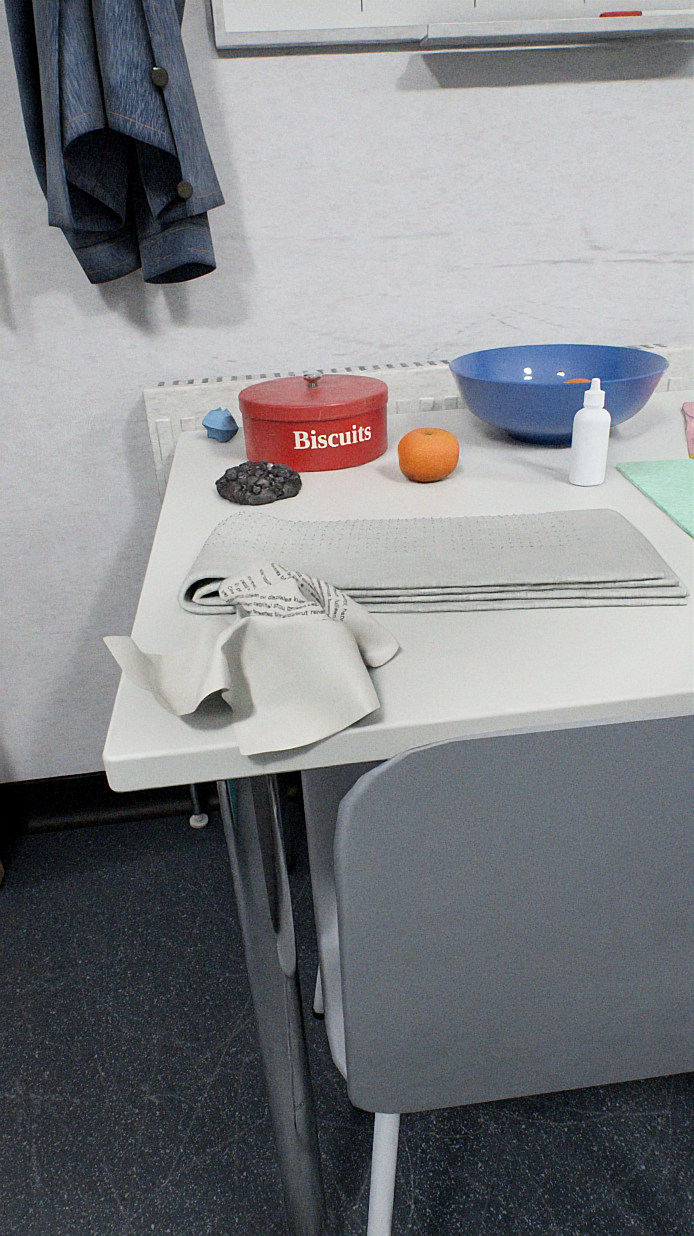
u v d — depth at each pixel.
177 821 1.420
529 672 0.464
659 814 0.308
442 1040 0.431
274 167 1.009
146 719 0.441
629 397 0.810
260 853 0.521
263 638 0.420
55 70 0.778
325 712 0.423
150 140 0.824
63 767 1.389
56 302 1.048
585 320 1.148
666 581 0.527
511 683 0.454
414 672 0.470
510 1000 0.406
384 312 1.107
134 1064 1.016
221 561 0.553
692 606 0.526
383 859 0.305
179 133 0.837
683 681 0.447
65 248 1.020
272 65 0.959
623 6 0.964
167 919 1.223
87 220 0.932
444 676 0.465
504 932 0.356
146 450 1.153
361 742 0.427
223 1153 0.914
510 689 0.449
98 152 0.883
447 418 1.017
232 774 0.425
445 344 1.138
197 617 0.549
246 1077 0.993
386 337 1.123
